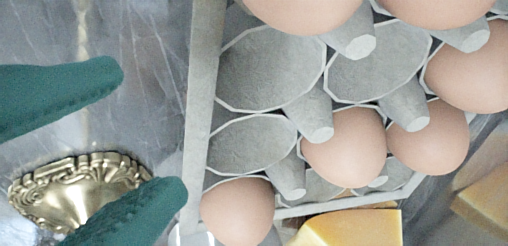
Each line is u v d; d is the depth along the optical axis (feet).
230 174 0.737
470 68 0.595
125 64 0.630
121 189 0.818
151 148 0.797
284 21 0.406
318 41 0.547
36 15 0.534
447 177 1.253
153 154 0.813
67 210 0.783
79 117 0.688
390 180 0.969
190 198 0.758
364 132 0.664
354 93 0.674
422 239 1.445
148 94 0.689
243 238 0.738
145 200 0.288
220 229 0.744
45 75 0.246
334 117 0.676
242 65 0.644
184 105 0.731
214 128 0.640
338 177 0.677
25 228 0.892
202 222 0.844
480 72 0.589
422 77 0.666
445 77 0.623
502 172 1.070
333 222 1.208
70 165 0.743
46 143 0.714
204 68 0.527
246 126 0.776
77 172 0.754
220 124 0.637
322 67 0.587
